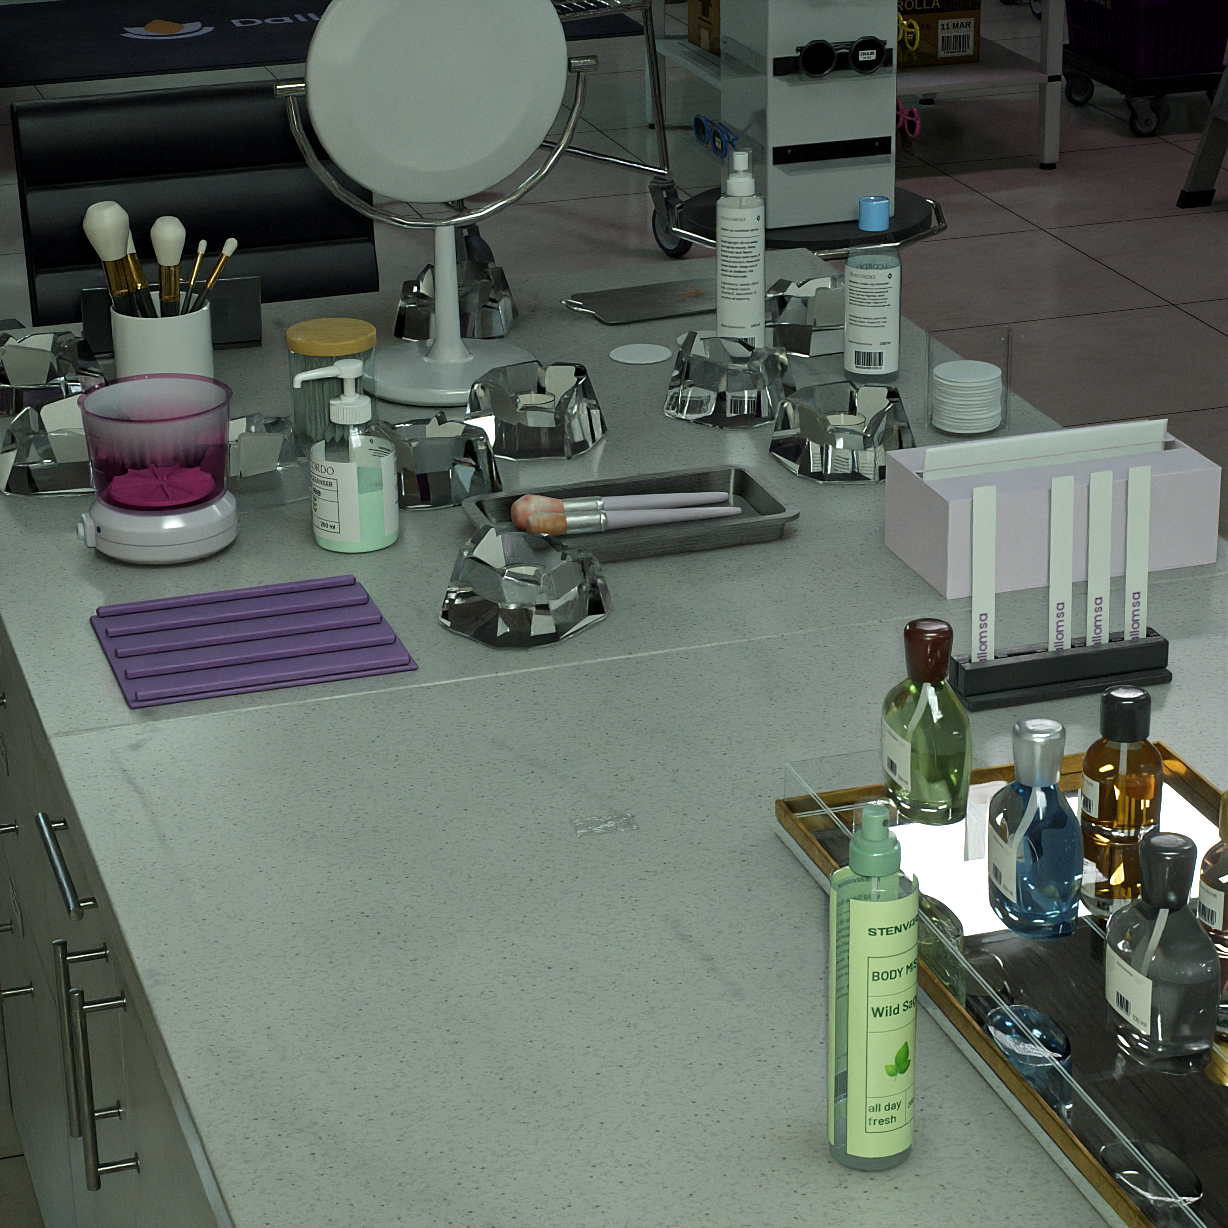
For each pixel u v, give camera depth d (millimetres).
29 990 2841
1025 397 5681
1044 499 2299
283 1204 1572
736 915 1851
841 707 2127
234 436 2561
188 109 3871
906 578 2344
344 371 2377
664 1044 1713
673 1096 1662
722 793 2005
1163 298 6243
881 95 4112
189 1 9165
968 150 7387
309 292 3961
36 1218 3249
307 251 3957
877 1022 1558
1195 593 2307
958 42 7219
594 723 2110
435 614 2294
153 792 2021
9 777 2792
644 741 2081
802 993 1763
